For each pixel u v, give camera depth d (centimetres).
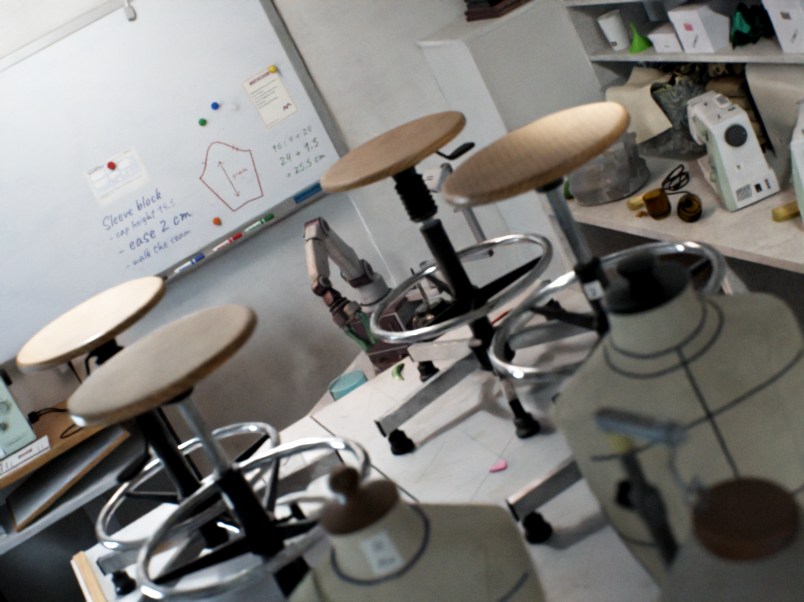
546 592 236.5
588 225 521.4
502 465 284.3
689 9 436.4
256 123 517.4
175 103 505.3
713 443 175.6
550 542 250.5
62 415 492.9
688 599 136.9
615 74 515.4
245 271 528.6
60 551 519.7
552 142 235.2
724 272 236.6
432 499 286.2
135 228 507.5
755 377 176.7
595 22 509.0
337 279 542.4
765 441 175.3
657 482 175.9
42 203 493.7
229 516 298.5
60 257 499.2
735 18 425.1
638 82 502.9
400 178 301.6
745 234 405.1
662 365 177.0
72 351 267.2
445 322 293.5
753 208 420.1
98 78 493.7
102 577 324.8
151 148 504.8
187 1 500.7
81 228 500.3
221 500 277.6
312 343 543.0
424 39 531.4
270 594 280.3
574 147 225.9
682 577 138.7
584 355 315.8
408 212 305.6
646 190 478.2
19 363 276.9
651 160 504.9
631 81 505.8
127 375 225.3
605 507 182.9
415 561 170.8
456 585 170.4
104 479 475.1
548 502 263.8
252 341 534.0
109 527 494.1
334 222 538.2
